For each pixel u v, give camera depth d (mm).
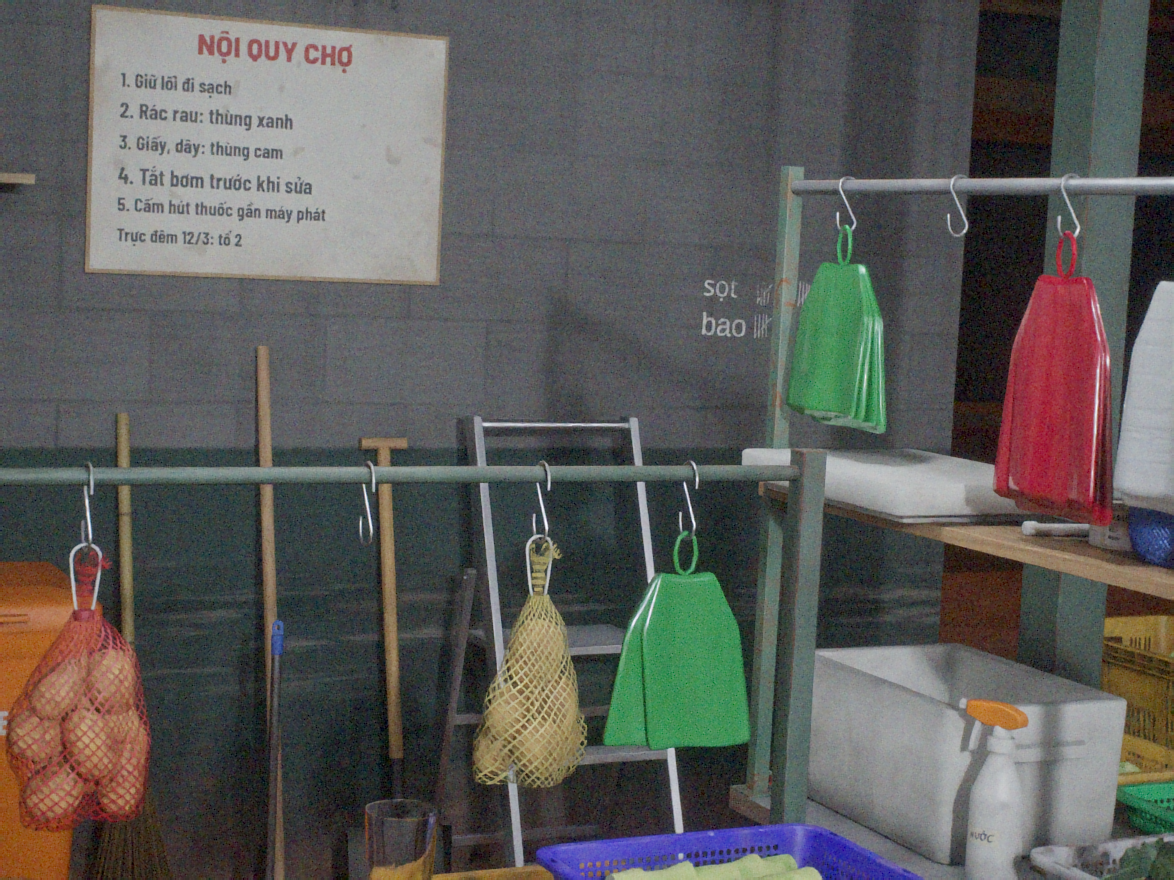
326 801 4898
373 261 4793
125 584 4530
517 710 2463
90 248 4513
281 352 4735
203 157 4598
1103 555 2471
